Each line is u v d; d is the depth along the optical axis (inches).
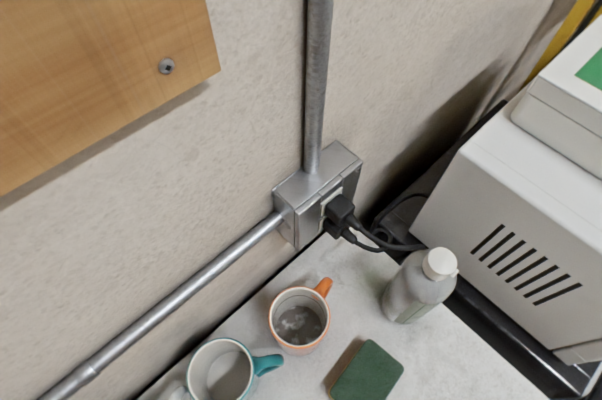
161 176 10.32
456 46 20.69
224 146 11.48
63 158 6.92
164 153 9.81
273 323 19.69
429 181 29.76
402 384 20.69
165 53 6.99
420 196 29.04
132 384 19.32
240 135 11.70
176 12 6.60
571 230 16.52
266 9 9.04
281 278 23.35
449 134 36.05
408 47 16.28
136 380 19.36
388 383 19.53
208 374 20.28
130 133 8.59
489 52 26.58
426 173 30.13
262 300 22.63
